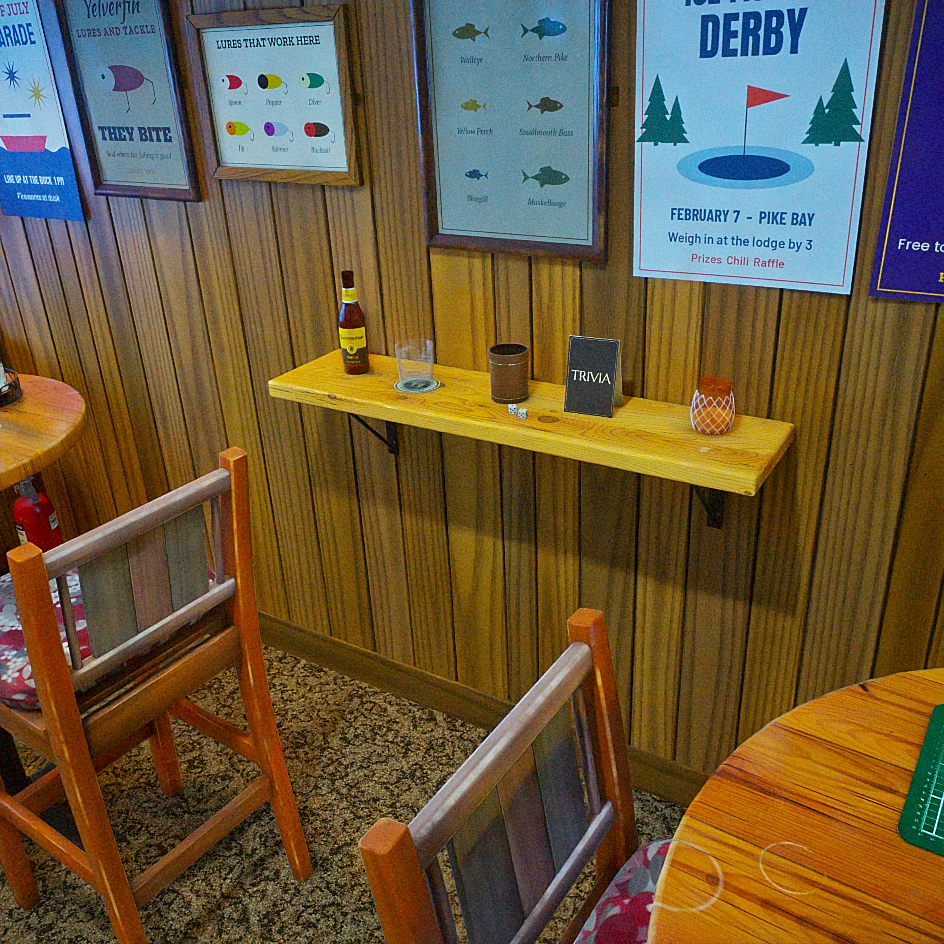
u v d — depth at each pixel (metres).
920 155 1.442
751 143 1.569
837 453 1.705
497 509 2.200
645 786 2.290
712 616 1.994
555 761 1.088
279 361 2.397
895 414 1.621
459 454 2.196
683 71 1.582
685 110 1.606
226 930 1.997
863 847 0.844
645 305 1.796
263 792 1.970
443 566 2.373
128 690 1.651
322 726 2.571
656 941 0.768
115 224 2.528
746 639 1.976
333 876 2.112
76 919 2.040
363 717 2.597
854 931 0.768
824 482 1.745
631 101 1.651
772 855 0.841
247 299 2.370
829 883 0.811
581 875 2.083
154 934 1.997
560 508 2.098
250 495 2.683
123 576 1.526
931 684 1.042
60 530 3.160
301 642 2.822
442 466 2.244
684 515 1.932
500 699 2.452
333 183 2.053
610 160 1.714
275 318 2.343
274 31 1.987
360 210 2.066
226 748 2.510
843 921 0.777
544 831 1.077
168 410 2.731
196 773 2.429
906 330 1.557
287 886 2.093
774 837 0.859
